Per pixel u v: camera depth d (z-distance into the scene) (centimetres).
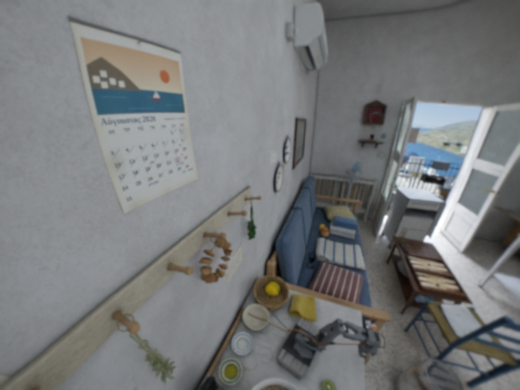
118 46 22.9
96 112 22.7
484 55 165.2
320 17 96.7
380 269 208.6
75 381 23.2
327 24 224.0
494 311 139.3
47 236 19.7
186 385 55.2
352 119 266.6
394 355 122.5
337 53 236.3
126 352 32.5
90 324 24.4
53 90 17.5
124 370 32.1
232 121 57.9
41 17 14.9
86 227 24.3
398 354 122.6
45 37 15.5
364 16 200.8
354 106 257.7
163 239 39.1
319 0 177.7
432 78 197.9
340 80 250.7
